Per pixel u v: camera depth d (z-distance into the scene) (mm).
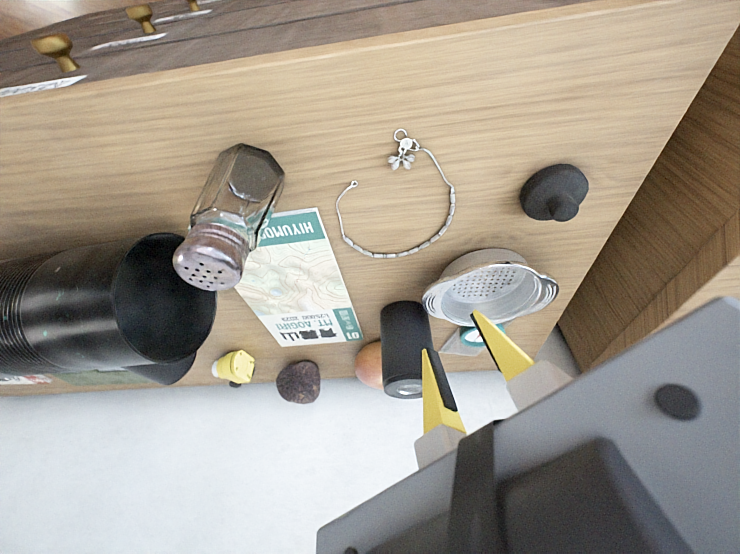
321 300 325
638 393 61
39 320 201
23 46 457
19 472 479
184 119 191
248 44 249
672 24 156
